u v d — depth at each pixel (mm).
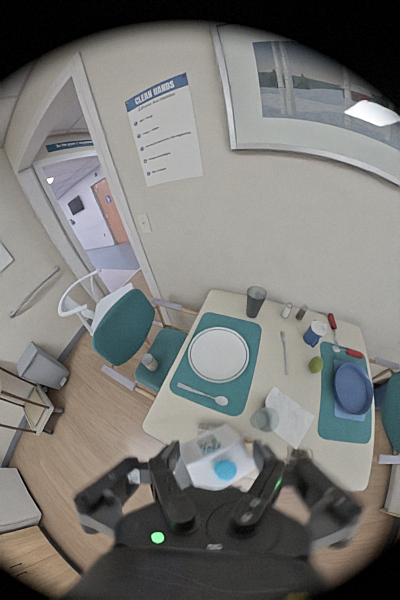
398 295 264
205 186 437
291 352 519
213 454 93
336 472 198
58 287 1405
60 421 1123
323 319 571
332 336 506
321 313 619
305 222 373
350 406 307
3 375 884
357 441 225
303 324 583
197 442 123
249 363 533
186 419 451
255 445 96
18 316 1021
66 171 1577
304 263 495
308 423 342
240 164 320
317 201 291
